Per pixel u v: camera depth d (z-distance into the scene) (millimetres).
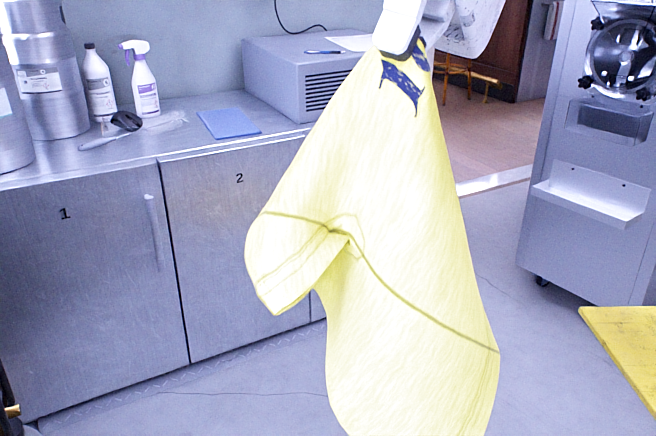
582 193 1983
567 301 2266
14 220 1414
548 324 2136
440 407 328
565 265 2127
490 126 4260
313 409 1762
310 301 2025
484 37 351
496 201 3093
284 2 2166
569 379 1879
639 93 1676
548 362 1951
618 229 1916
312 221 316
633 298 1946
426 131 287
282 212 305
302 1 2199
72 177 1438
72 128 1692
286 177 307
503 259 2552
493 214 2953
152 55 2012
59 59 1600
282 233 306
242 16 2109
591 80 1795
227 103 2031
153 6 1948
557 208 2083
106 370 1725
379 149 297
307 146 302
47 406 1679
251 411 1757
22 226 1429
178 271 1702
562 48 1893
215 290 1798
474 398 339
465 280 322
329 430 1689
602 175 1905
